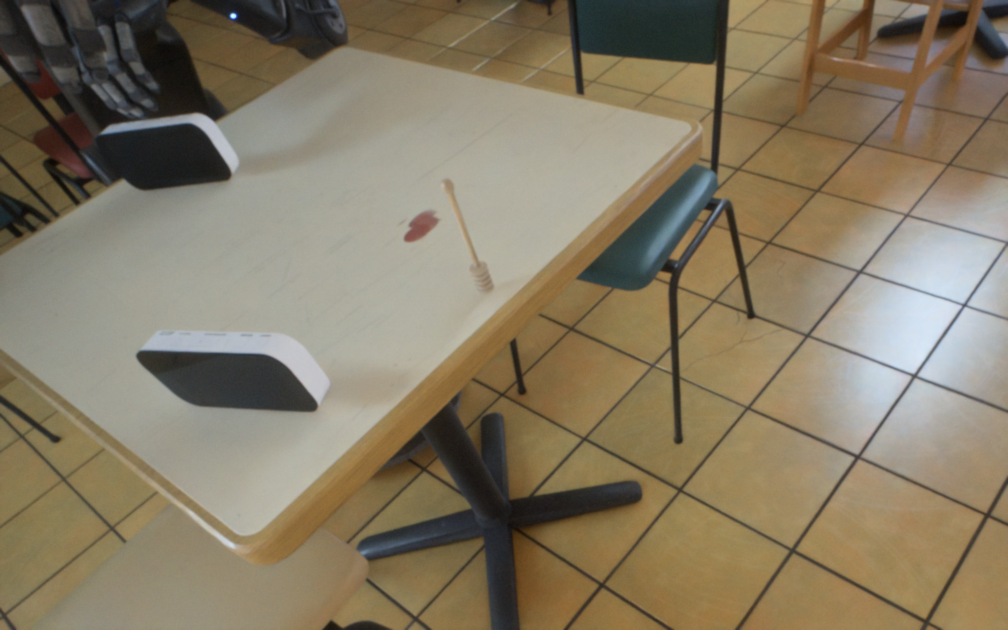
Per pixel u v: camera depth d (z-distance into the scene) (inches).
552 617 49.73
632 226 45.58
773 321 63.98
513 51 104.85
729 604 48.44
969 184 71.49
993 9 89.34
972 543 48.67
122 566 34.95
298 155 32.17
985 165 72.96
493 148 30.08
